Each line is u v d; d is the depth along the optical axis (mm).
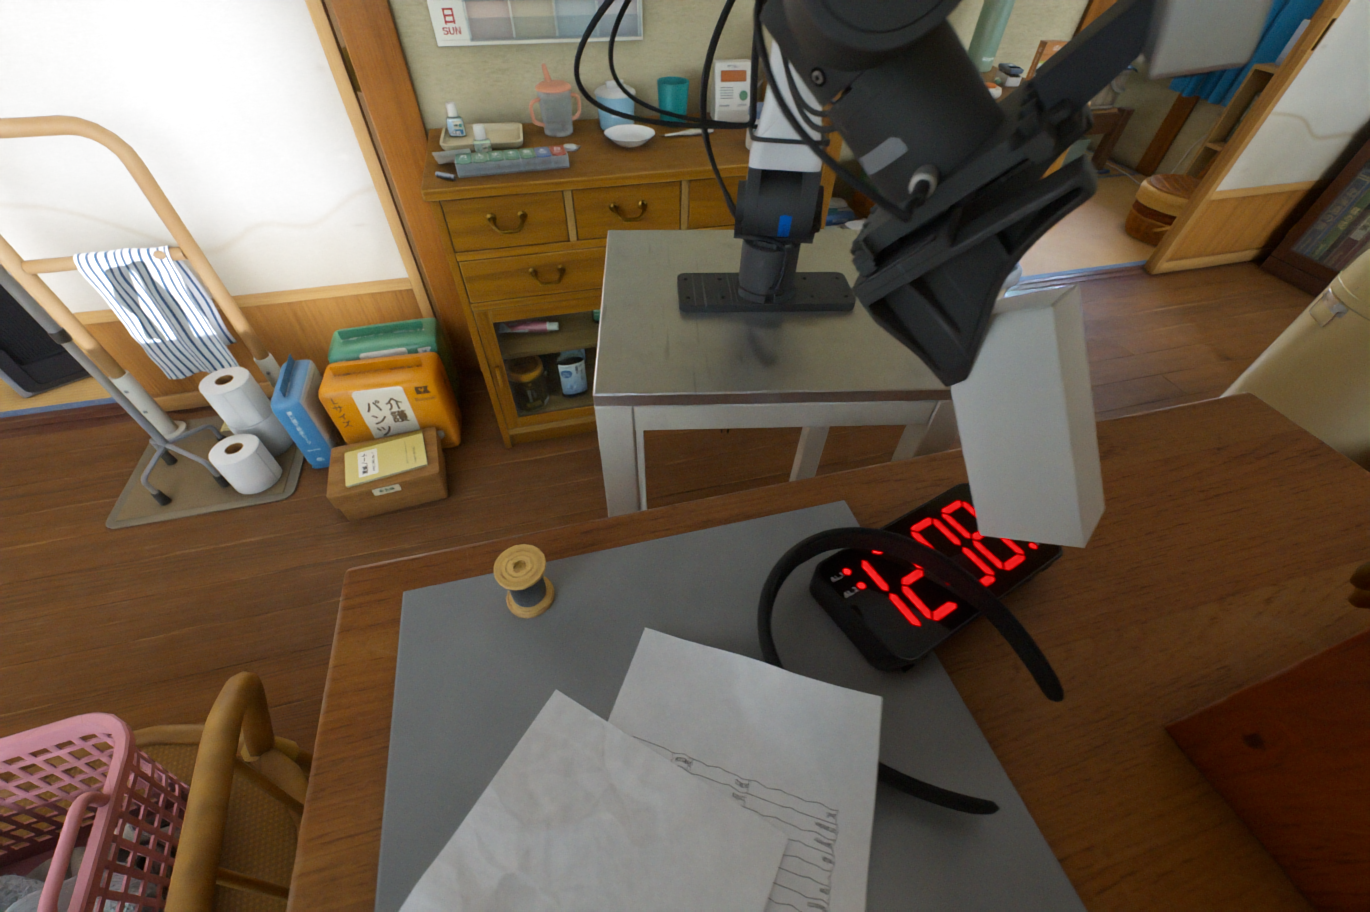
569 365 1612
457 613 357
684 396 518
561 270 1284
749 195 509
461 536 1438
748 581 377
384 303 1678
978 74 233
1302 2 2418
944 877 267
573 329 1554
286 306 1610
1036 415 286
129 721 1116
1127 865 275
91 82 1169
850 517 416
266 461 1494
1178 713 326
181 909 423
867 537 344
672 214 1269
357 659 339
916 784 273
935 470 456
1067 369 275
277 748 734
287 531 1438
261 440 1552
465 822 279
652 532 408
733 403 527
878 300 283
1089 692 334
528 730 309
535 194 1161
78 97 1180
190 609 1285
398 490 1435
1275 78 1963
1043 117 220
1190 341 2111
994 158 221
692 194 1247
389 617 359
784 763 297
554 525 1467
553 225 1217
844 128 251
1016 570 354
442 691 323
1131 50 200
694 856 270
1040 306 264
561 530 408
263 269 1515
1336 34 1841
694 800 287
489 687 325
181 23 1141
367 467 1435
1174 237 2343
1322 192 2379
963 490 408
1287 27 2477
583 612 359
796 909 258
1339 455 477
